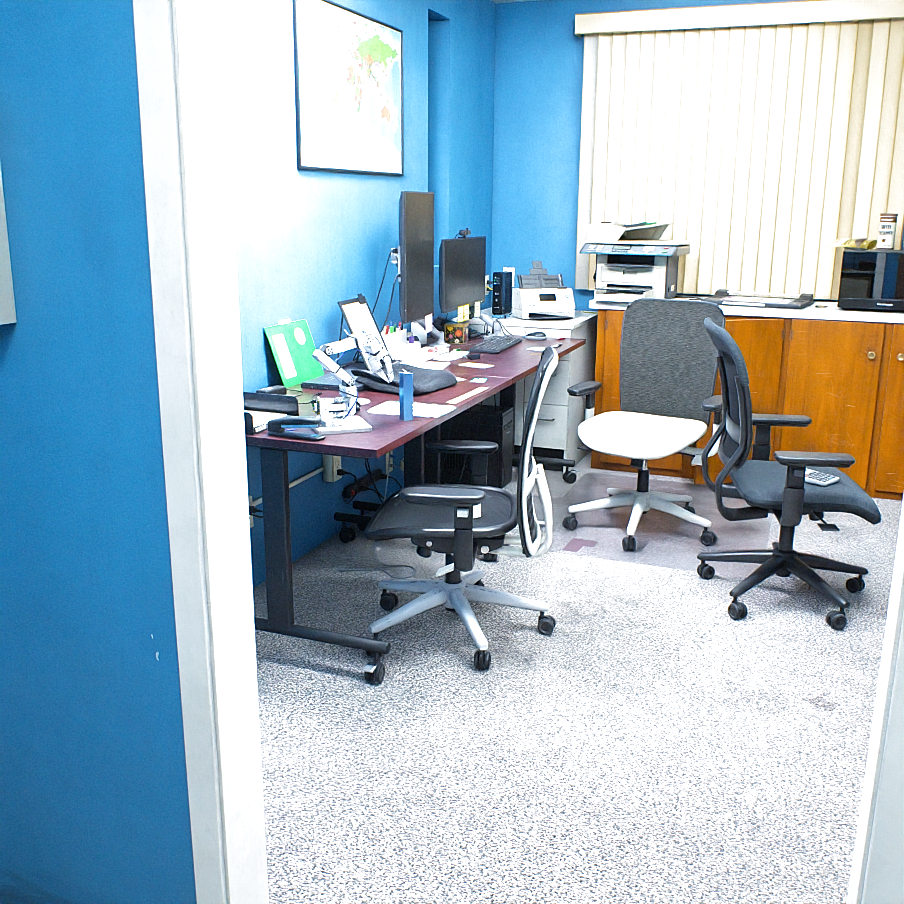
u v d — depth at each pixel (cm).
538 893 198.3
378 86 408.7
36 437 159.8
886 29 463.1
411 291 403.2
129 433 152.3
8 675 176.2
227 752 163.2
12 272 153.4
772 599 348.6
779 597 350.4
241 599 162.7
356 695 278.5
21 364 157.3
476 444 333.1
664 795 231.8
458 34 488.5
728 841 214.9
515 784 236.0
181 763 165.2
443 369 388.7
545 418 503.1
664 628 324.1
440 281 438.7
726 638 316.8
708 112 501.9
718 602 345.7
